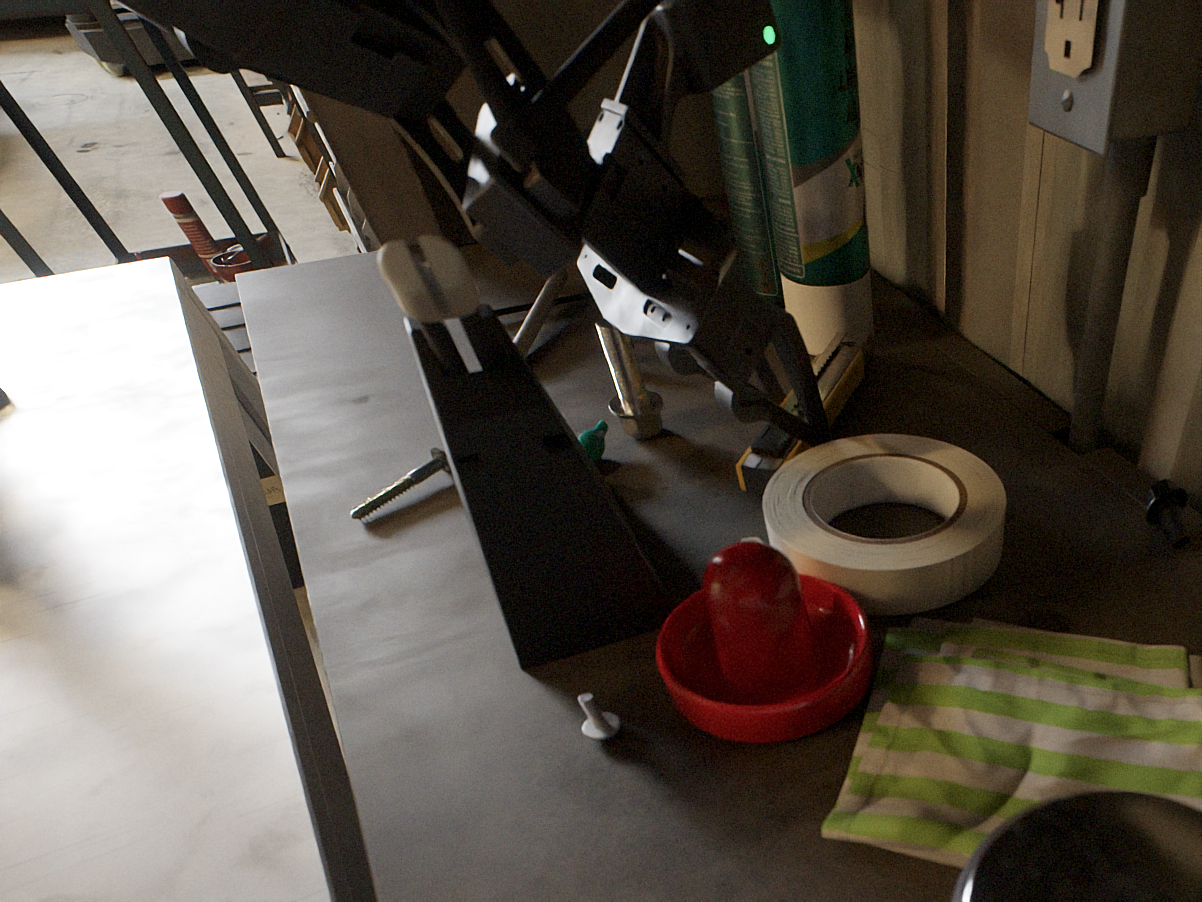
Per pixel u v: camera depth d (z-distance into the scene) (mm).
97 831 349
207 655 415
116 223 2930
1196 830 199
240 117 3711
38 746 377
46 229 2884
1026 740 306
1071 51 303
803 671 322
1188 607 369
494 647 344
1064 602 369
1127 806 204
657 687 332
